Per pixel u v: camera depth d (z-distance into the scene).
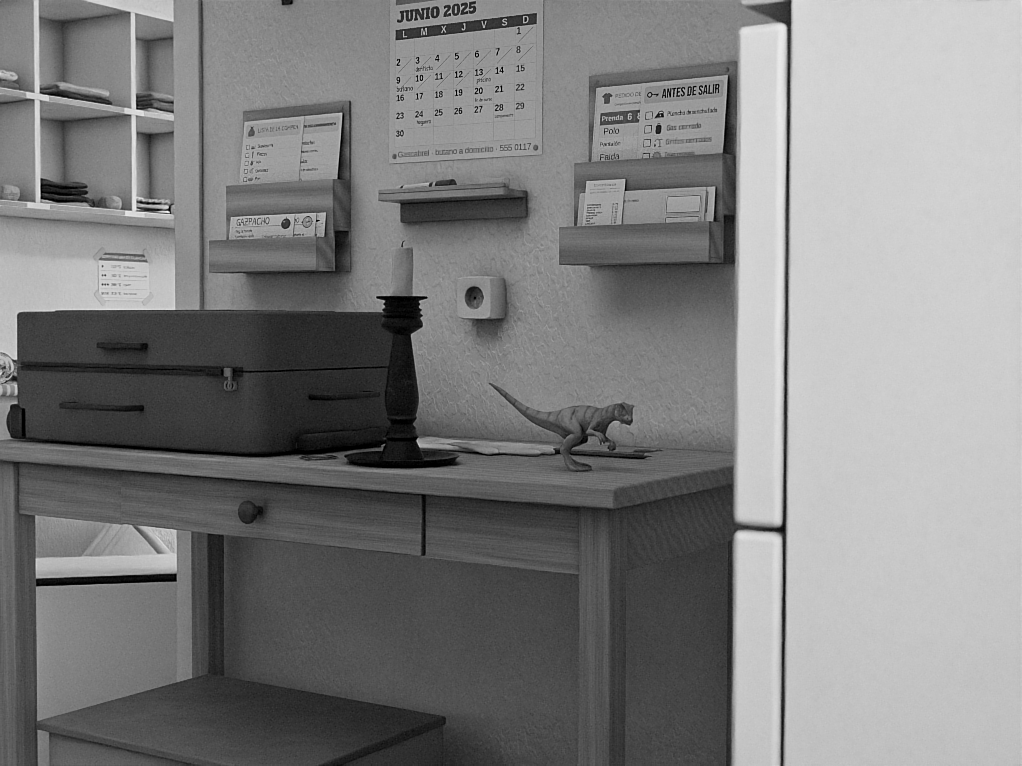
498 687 2.537
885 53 0.472
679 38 2.314
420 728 2.420
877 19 0.473
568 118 2.428
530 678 2.501
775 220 0.494
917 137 0.467
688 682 2.339
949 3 0.461
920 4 0.466
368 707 2.534
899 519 0.474
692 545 2.035
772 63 0.493
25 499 2.414
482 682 2.555
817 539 0.490
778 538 0.499
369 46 2.647
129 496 2.274
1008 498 0.455
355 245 2.678
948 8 0.461
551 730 2.481
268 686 2.679
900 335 0.472
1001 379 0.456
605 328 2.402
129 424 2.282
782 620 0.500
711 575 2.312
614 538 1.819
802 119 0.488
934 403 0.467
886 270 0.474
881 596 0.478
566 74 2.427
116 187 4.314
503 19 2.489
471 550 1.935
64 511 2.363
